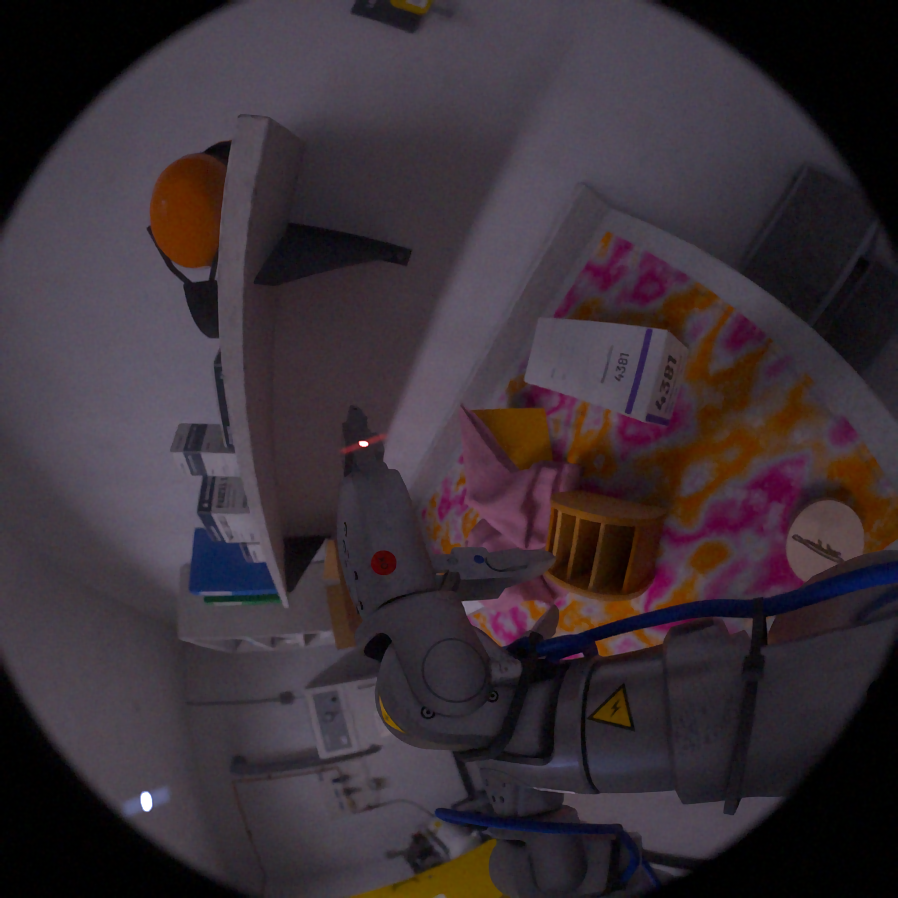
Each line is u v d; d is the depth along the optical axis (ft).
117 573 2.673
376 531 0.452
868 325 0.760
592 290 1.299
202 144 0.545
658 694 0.191
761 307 0.621
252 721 5.642
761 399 0.663
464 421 1.517
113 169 0.410
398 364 1.752
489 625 1.972
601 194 1.138
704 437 0.862
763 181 0.964
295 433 1.919
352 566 0.461
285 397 1.662
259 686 6.499
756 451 0.683
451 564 0.528
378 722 5.954
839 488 0.411
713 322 0.797
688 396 0.918
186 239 0.452
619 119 0.785
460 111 0.747
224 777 3.980
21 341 0.558
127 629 3.552
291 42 0.362
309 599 3.468
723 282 0.732
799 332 0.513
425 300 1.465
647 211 1.235
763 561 0.618
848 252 0.578
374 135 0.766
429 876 2.190
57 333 0.694
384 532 0.455
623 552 1.030
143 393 1.219
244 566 2.279
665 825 1.597
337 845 3.639
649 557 0.956
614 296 1.190
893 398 0.796
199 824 2.212
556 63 0.572
